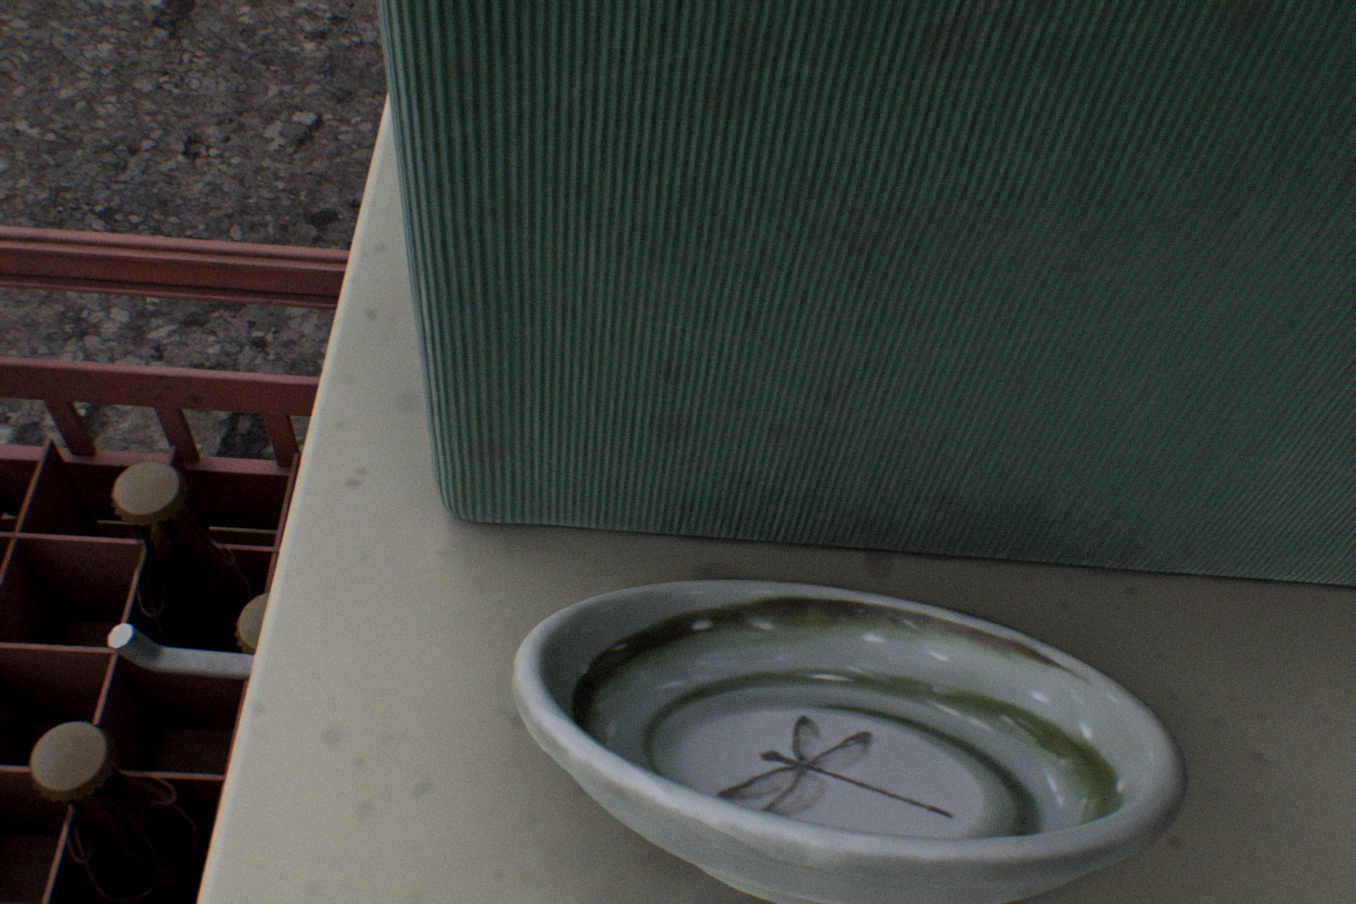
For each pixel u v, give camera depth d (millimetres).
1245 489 221
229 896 200
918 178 166
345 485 243
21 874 695
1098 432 212
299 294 638
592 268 181
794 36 150
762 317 191
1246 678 238
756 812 147
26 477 777
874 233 175
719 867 156
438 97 155
